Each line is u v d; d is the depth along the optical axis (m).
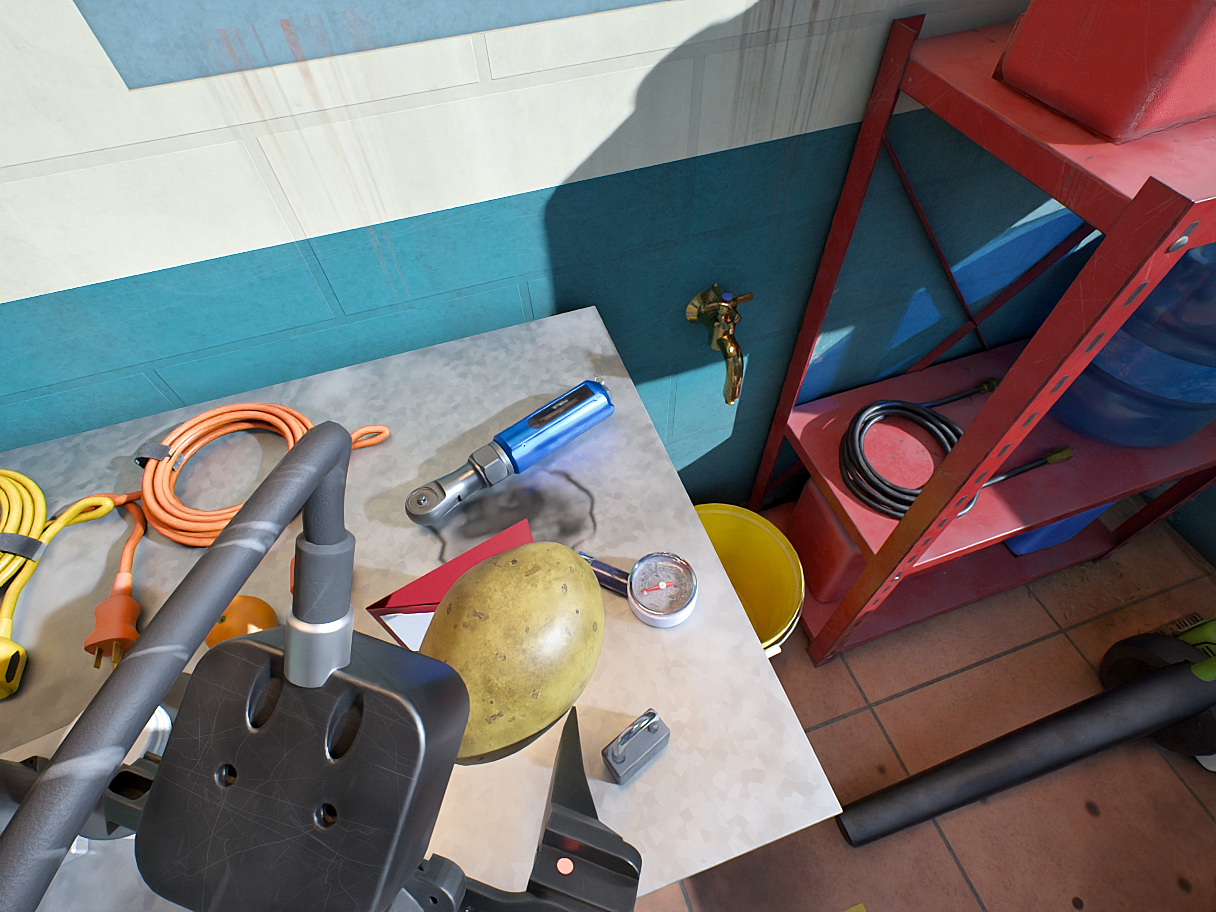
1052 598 1.269
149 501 0.529
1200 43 0.410
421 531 0.541
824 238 0.785
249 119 0.482
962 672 1.187
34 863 0.061
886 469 0.970
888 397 1.058
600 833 0.171
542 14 0.494
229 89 0.463
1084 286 0.474
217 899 0.105
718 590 0.499
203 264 0.557
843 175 0.716
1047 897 0.977
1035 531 1.184
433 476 0.576
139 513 0.552
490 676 0.220
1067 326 0.497
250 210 0.535
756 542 1.155
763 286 0.817
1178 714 0.951
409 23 0.471
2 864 0.060
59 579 0.524
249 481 0.579
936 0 0.588
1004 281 0.989
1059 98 0.488
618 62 0.538
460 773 0.426
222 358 0.638
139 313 0.573
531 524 0.541
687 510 0.545
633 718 0.443
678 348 0.859
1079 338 0.490
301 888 0.103
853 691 1.173
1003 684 1.171
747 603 1.277
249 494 0.570
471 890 0.162
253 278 0.583
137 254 0.533
